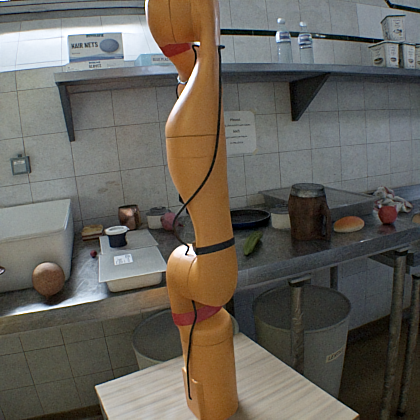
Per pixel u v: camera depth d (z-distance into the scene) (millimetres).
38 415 1609
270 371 726
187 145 502
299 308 1082
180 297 586
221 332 569
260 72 1569
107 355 1681
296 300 1078
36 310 798
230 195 1758
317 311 1368
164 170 1635
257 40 1677
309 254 1022
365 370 1884
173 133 509
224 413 598
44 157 1455
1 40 1464
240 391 673
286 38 1424
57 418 1639
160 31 493
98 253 1214
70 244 1175
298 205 1124
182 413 624
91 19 1664
